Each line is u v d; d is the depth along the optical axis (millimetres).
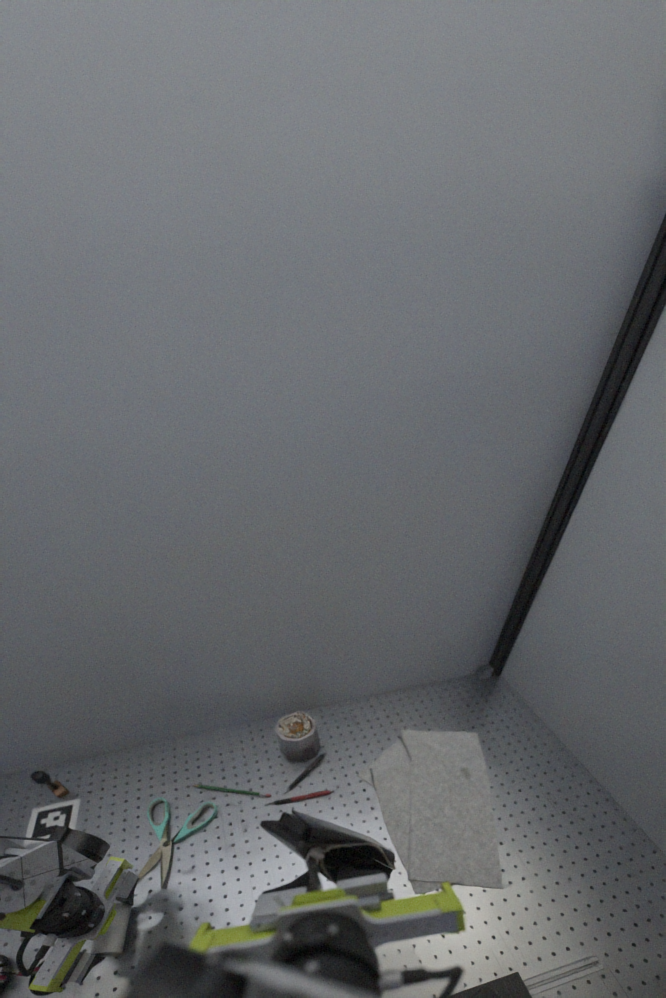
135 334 336
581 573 594
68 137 258
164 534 470
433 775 692
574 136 315
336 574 579
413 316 375
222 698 725
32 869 332
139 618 550
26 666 562
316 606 616
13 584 469
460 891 567
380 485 493
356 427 435
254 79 260
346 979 160
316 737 712
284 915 207
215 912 557
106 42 238
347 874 265
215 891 577
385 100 279
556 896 558
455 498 534
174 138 269
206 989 102
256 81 260
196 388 374
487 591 690
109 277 308
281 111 271
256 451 428
